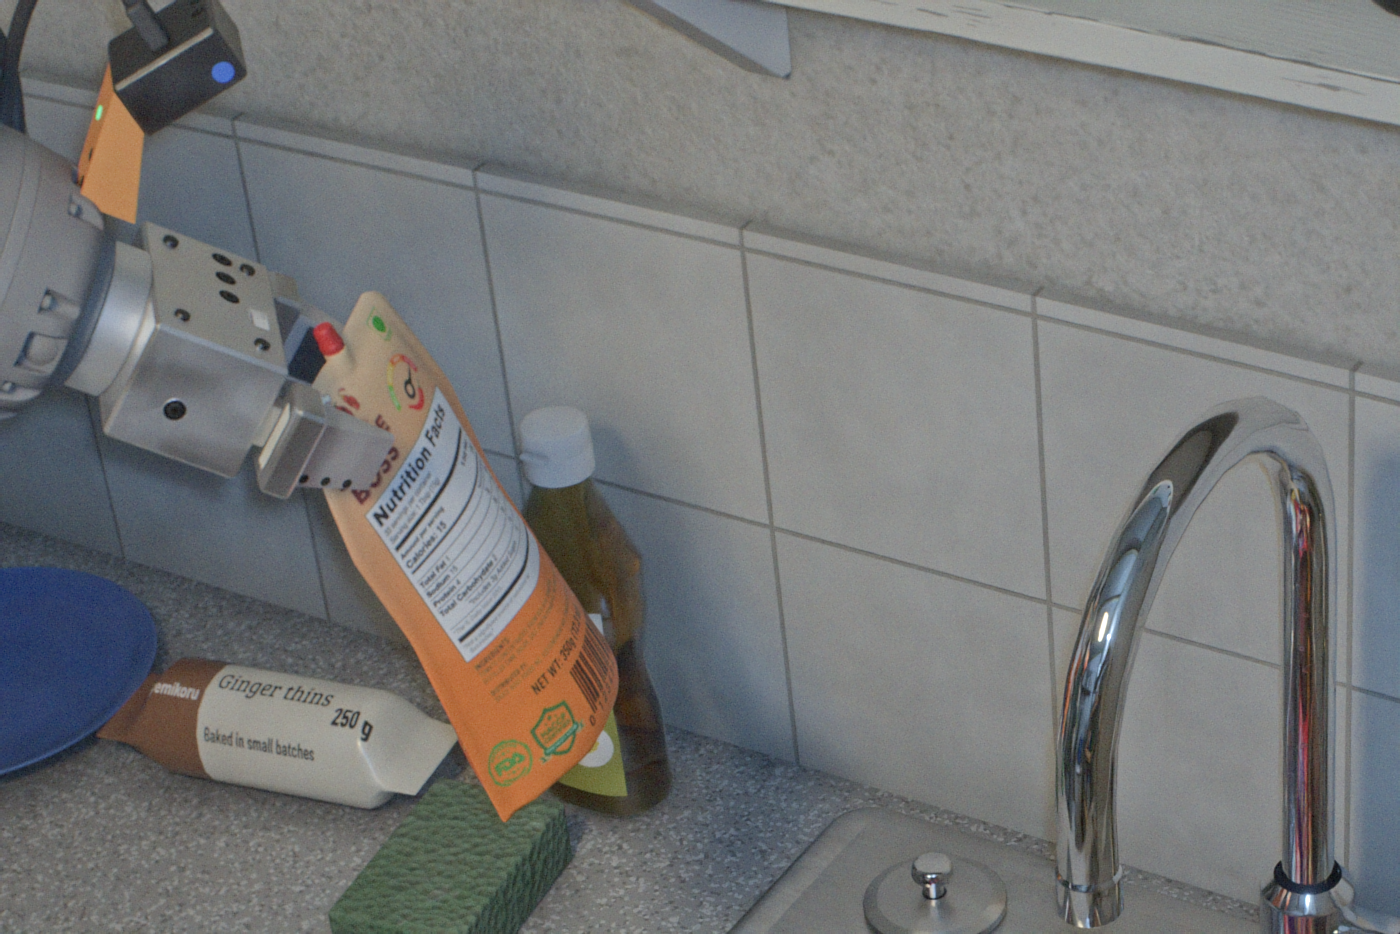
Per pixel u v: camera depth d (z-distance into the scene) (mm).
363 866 1657
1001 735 1624
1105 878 1266
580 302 1590
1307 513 1355
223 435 1200
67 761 1735
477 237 1598
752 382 1567
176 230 1699
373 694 1669
